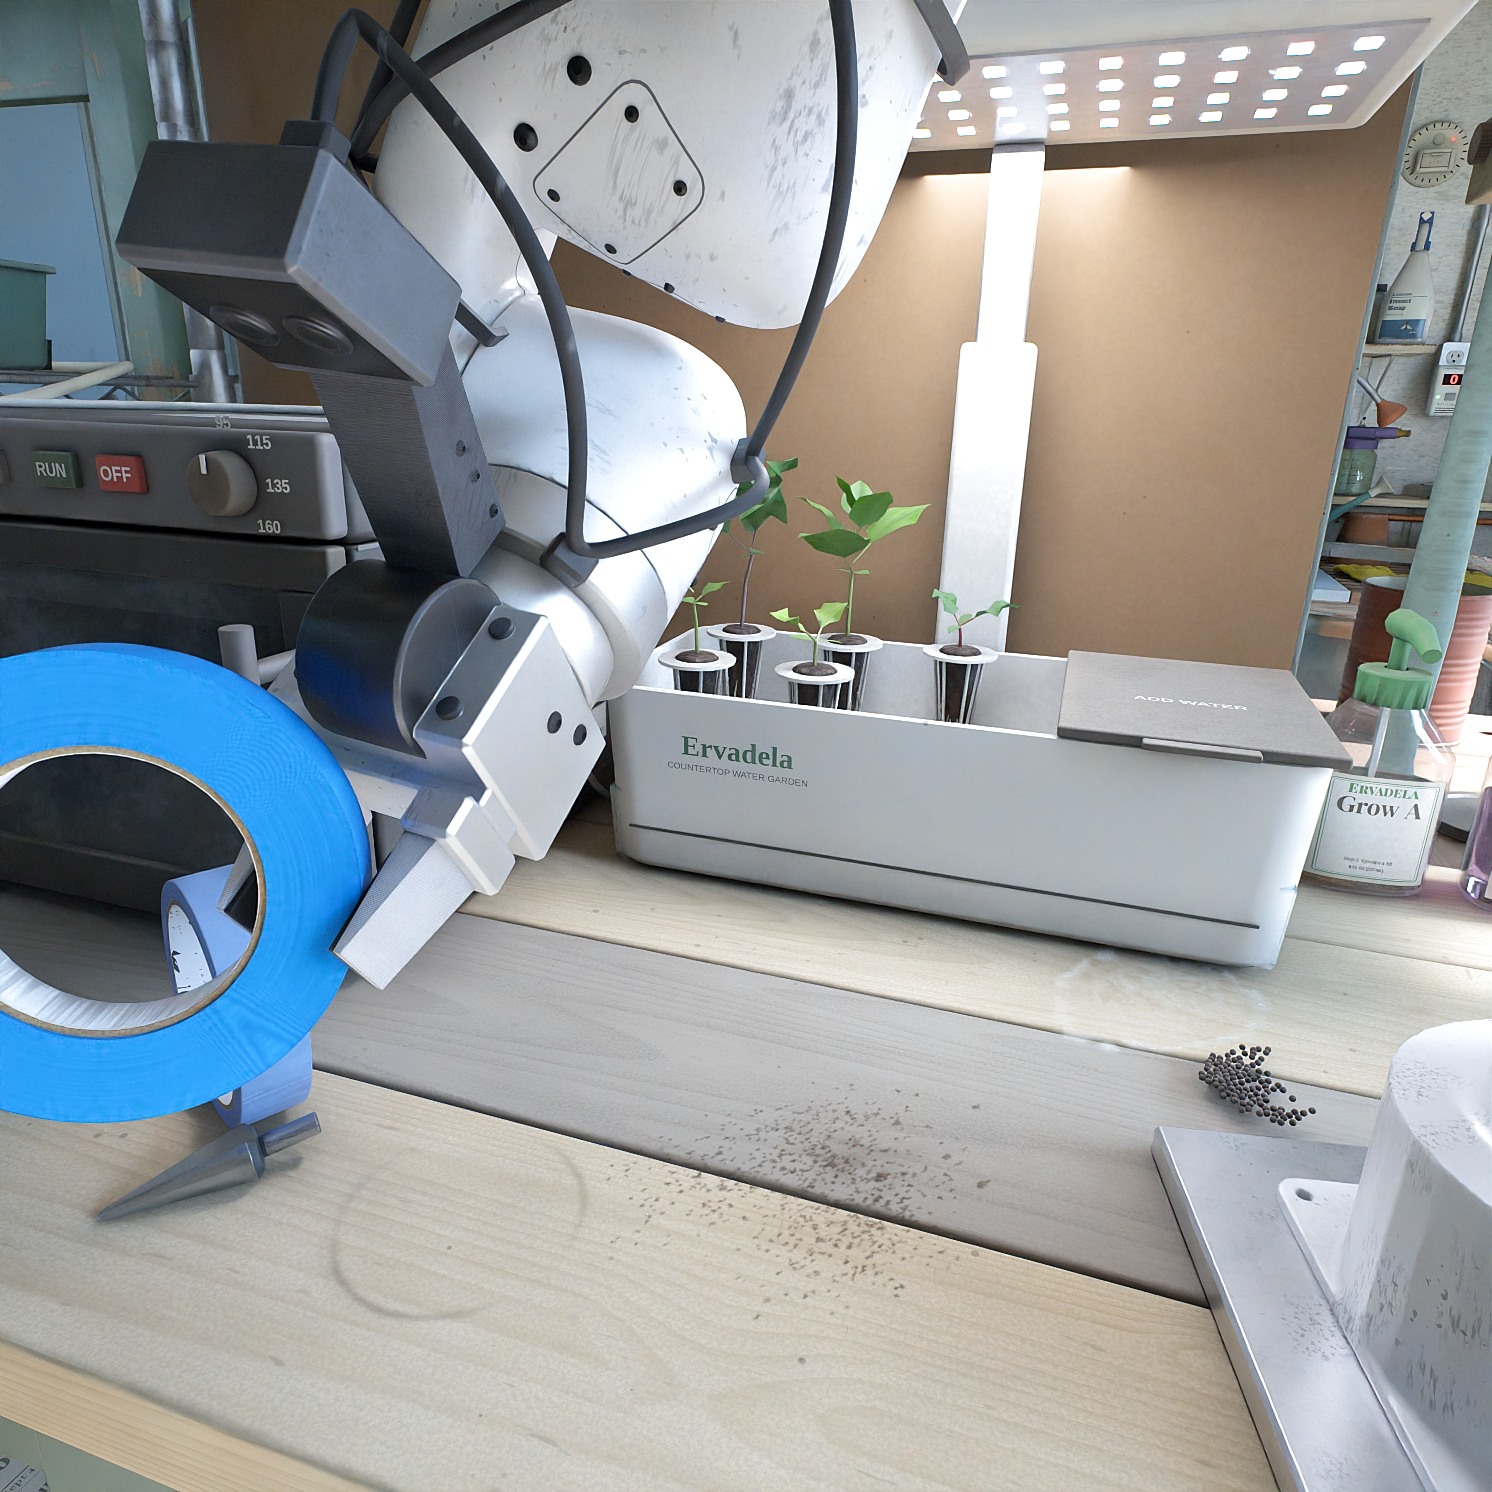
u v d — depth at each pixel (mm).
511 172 262
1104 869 504
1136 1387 293
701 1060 430
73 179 3509
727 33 233
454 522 237
